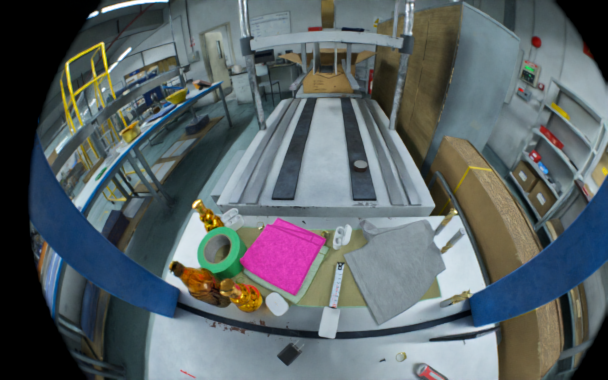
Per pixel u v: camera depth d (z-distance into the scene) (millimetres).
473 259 381
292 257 397
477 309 267
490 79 538
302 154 700
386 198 553
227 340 267
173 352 211
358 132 827
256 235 450
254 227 467
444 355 234
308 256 400
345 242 384
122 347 387
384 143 783
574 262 64
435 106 782
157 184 1193
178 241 1159
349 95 1315
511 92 1452
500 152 2035
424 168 1033
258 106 786
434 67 701
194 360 215
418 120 1004
